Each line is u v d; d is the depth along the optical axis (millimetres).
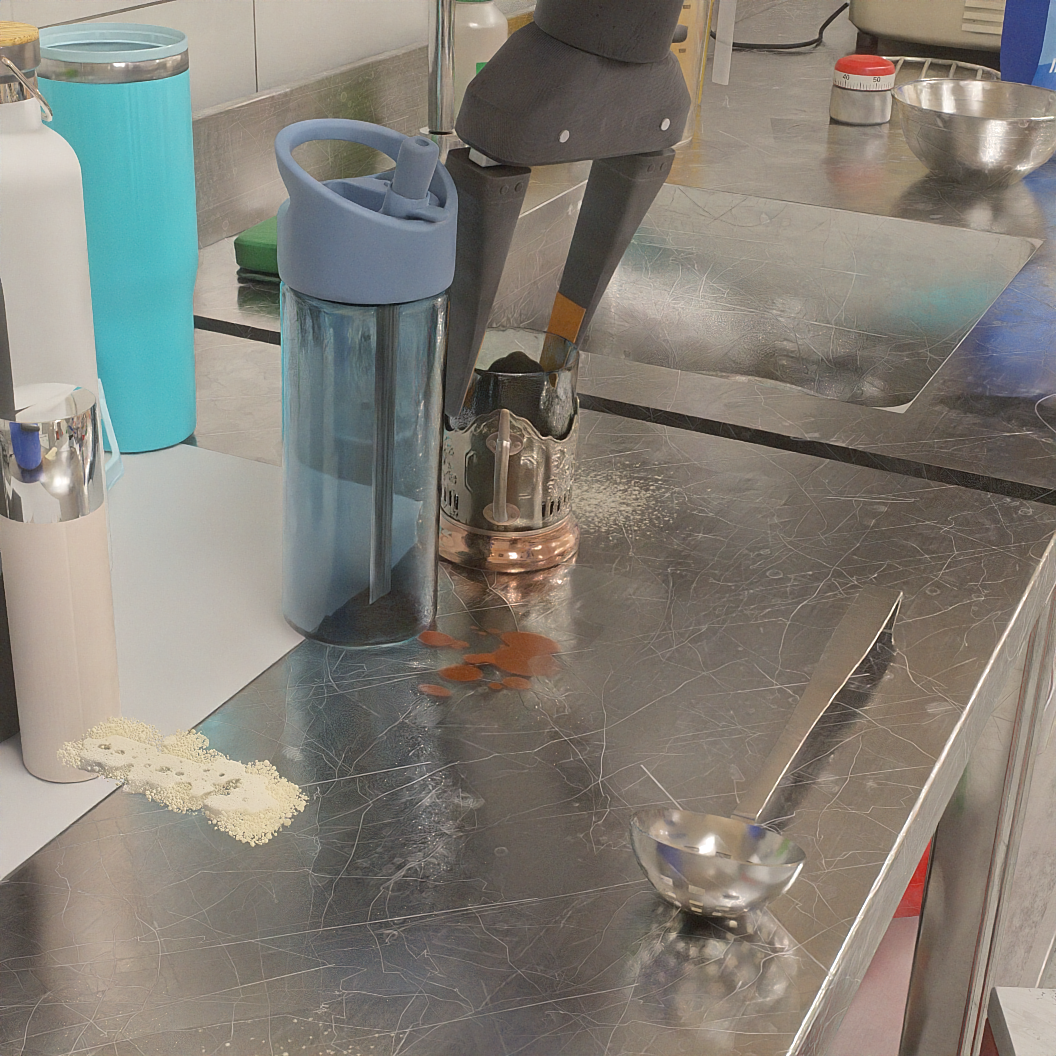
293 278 738
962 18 2132
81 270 793
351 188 768
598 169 860
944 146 1576
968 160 1573
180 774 568
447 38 1375
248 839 540
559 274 1574
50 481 649
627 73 785
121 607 839
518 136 762
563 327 898
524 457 865
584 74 765
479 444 864
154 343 975
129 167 924
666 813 668
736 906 620
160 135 927
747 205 1558
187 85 940
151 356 977
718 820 673
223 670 789
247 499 952
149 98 915
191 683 779
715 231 1581
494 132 765
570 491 899
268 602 848
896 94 1636
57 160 766
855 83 1799
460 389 850
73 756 577
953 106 1687
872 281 1534
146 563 881
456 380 849
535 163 775
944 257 1499
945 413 1099
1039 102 1659
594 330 1660
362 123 770
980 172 1584
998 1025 742
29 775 711
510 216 794
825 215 1530
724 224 1574
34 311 777
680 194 1582
